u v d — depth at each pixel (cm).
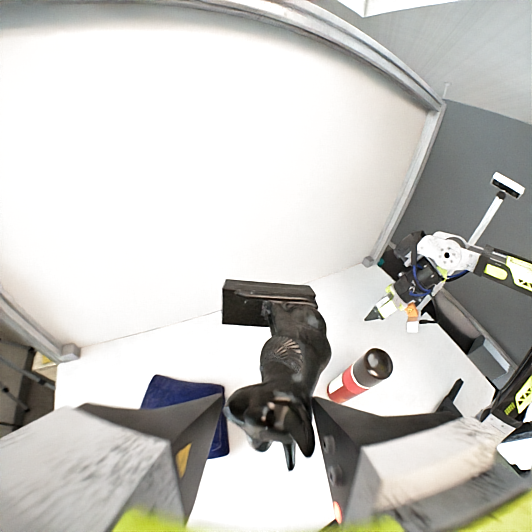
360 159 45.4
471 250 25.5
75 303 32.7
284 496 24.6
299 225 51.0
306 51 23.5
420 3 62.7
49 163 17.5
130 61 15.5
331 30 19.1
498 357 89.2
